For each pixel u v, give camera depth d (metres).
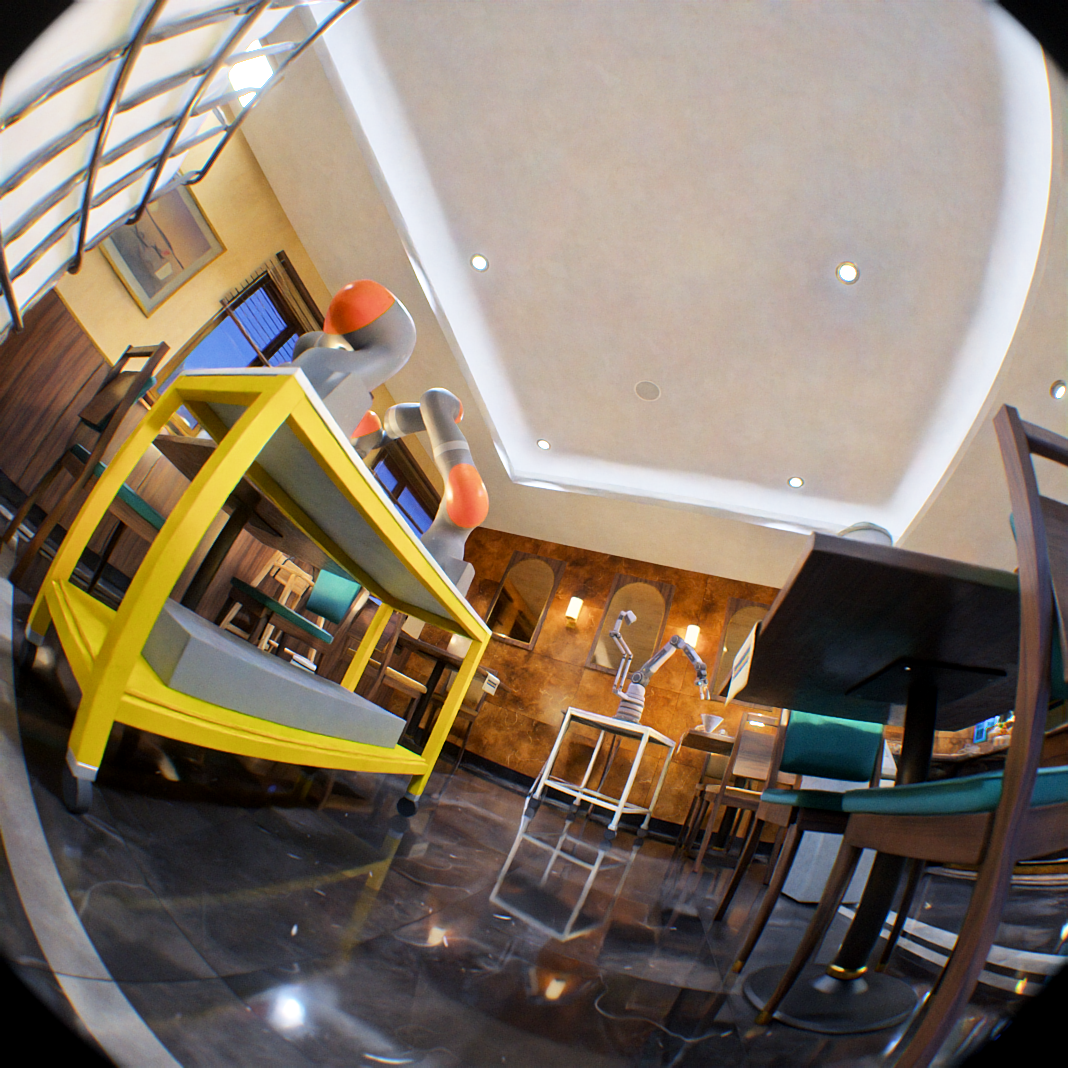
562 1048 0.239
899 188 1.014
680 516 3.410
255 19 0.195
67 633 0.355
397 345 0.902
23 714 0.267
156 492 1.787
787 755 1.075
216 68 0.259
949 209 0.920
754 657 0.799
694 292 2.030
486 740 3.632
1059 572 0.201
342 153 1.620
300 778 1.004
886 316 1.571
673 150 1.408
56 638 0.578
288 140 1.549
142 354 0.940
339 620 1.933
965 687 0.545
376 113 1.552
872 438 2.221
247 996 0.158
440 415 1.546
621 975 0.479
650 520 3.626
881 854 0.466
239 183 1.658
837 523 3.002
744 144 1.243
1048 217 0.458
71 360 1.136
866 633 0.550
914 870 0.474
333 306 0.835
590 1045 0.250
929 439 1.968
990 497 1.739
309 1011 0.185
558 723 3.580
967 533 2.065
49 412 1.085
